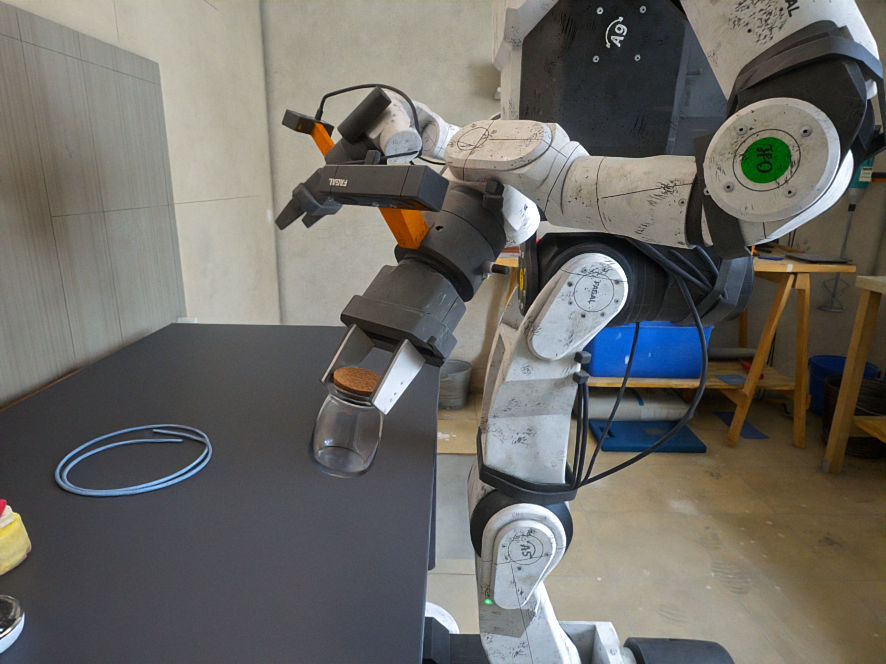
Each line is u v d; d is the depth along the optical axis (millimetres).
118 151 1380
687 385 2378
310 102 2558
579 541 1750
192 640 471
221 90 2047
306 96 2551
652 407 2557
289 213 967
